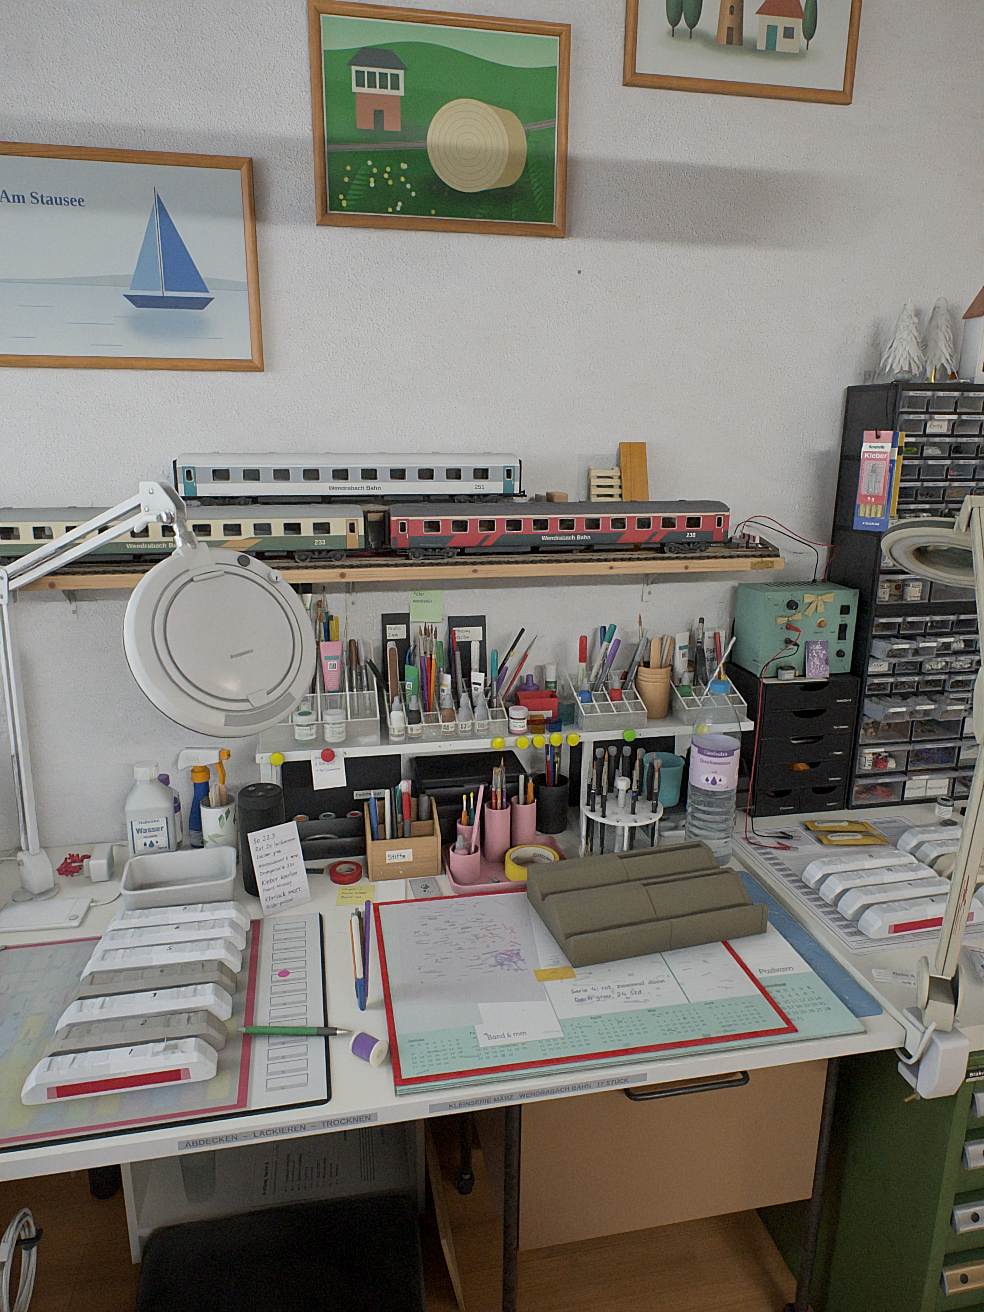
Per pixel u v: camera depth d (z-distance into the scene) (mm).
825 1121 1336
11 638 1308
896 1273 1270
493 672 1555
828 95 1541
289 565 1426
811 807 1724
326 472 1467
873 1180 1315
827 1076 1319
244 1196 1630
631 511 1506
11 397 1416
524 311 1543
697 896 1342
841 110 1566
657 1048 1073
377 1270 1471
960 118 1613
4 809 1577
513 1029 1106
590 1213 1292
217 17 1343
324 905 1410
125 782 1609
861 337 1680
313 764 1481
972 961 1238
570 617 1703
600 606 1710
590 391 1601
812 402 1693
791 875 1488
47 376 1419
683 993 1179
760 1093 1300
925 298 1686
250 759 1646
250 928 1336
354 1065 1058
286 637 1063
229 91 1371
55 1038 1045
